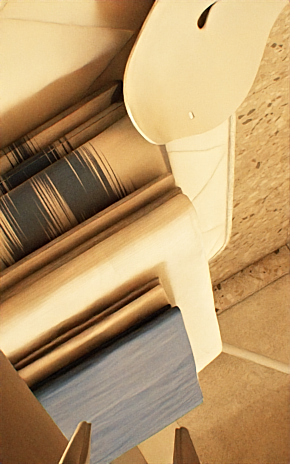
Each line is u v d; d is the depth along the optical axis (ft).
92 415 2.627
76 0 2.070
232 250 9.797
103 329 2.336
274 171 8.778
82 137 2.327
